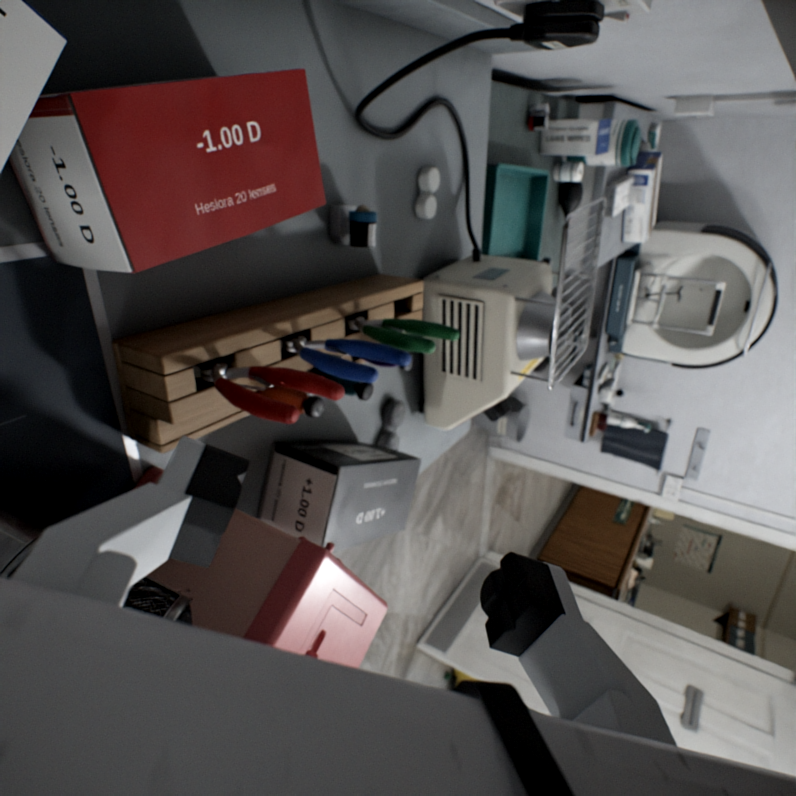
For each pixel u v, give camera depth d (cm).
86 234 28.1
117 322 36.2
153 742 5.6
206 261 41.0
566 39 35.6
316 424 57.2
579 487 648.6
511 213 107.2
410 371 71.8
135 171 26.5
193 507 9.8
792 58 45.1
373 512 54.8
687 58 82.9
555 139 110.5
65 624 6.1
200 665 6.4
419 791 6.5
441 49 41.4
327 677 7.1
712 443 284.6
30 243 30.7
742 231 234.2
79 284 33.5
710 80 107.8
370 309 50.8
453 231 72.9
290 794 5.8
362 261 57.5
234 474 10.6
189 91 27.9
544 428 337.3
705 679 309.5
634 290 230.0
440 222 69.4
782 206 234.0
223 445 46.8
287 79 33.1
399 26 53.7
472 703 7.9
